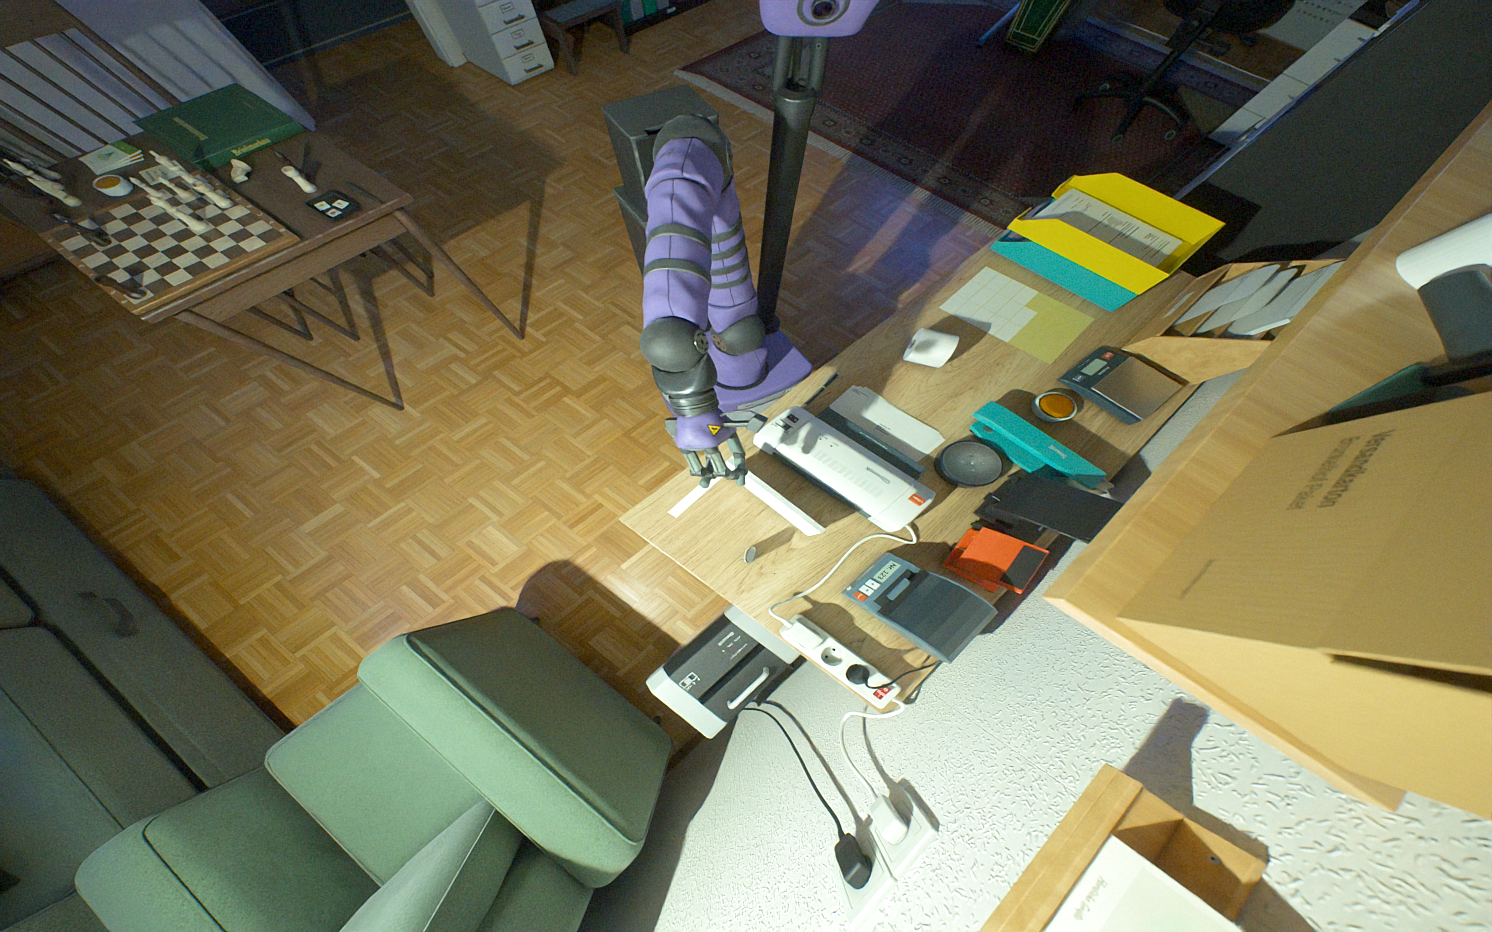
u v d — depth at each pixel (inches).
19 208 37.50
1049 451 29.19
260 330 65.10
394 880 28.43
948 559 28.63
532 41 79.95
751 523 29.42
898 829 18.43
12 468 56.92
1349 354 13.98
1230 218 43.54
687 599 54.90
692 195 16.84
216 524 55.62
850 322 69.84
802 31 16.82
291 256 37.71
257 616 52.29
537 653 41.47
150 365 62.51
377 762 34.32
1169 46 71.80
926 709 25.09
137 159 39.65
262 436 59.70
